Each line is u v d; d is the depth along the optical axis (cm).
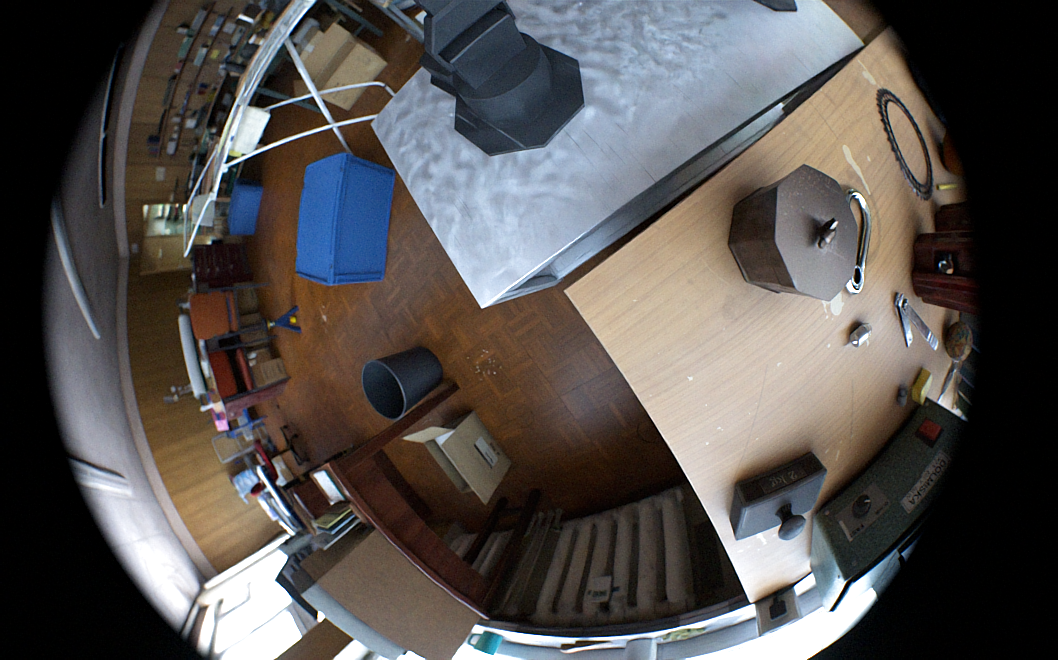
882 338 8.1
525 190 33.3
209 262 167.5
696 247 16.5
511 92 24.3
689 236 16.6
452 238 38.3
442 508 138.5
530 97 26.1
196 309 115.7
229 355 176.3
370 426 150.2
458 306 109.5
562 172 31.1
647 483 88.5
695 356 17.4
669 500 66.6
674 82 23.2
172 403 170.0
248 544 151.6
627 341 19.4
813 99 8.3
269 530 202.1
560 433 100.2
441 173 37.6
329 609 22.7
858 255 9.5
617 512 80.9
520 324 100.2
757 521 12.0
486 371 108.8
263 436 306.3
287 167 161.8
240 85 65.2
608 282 19.4
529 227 33.8
